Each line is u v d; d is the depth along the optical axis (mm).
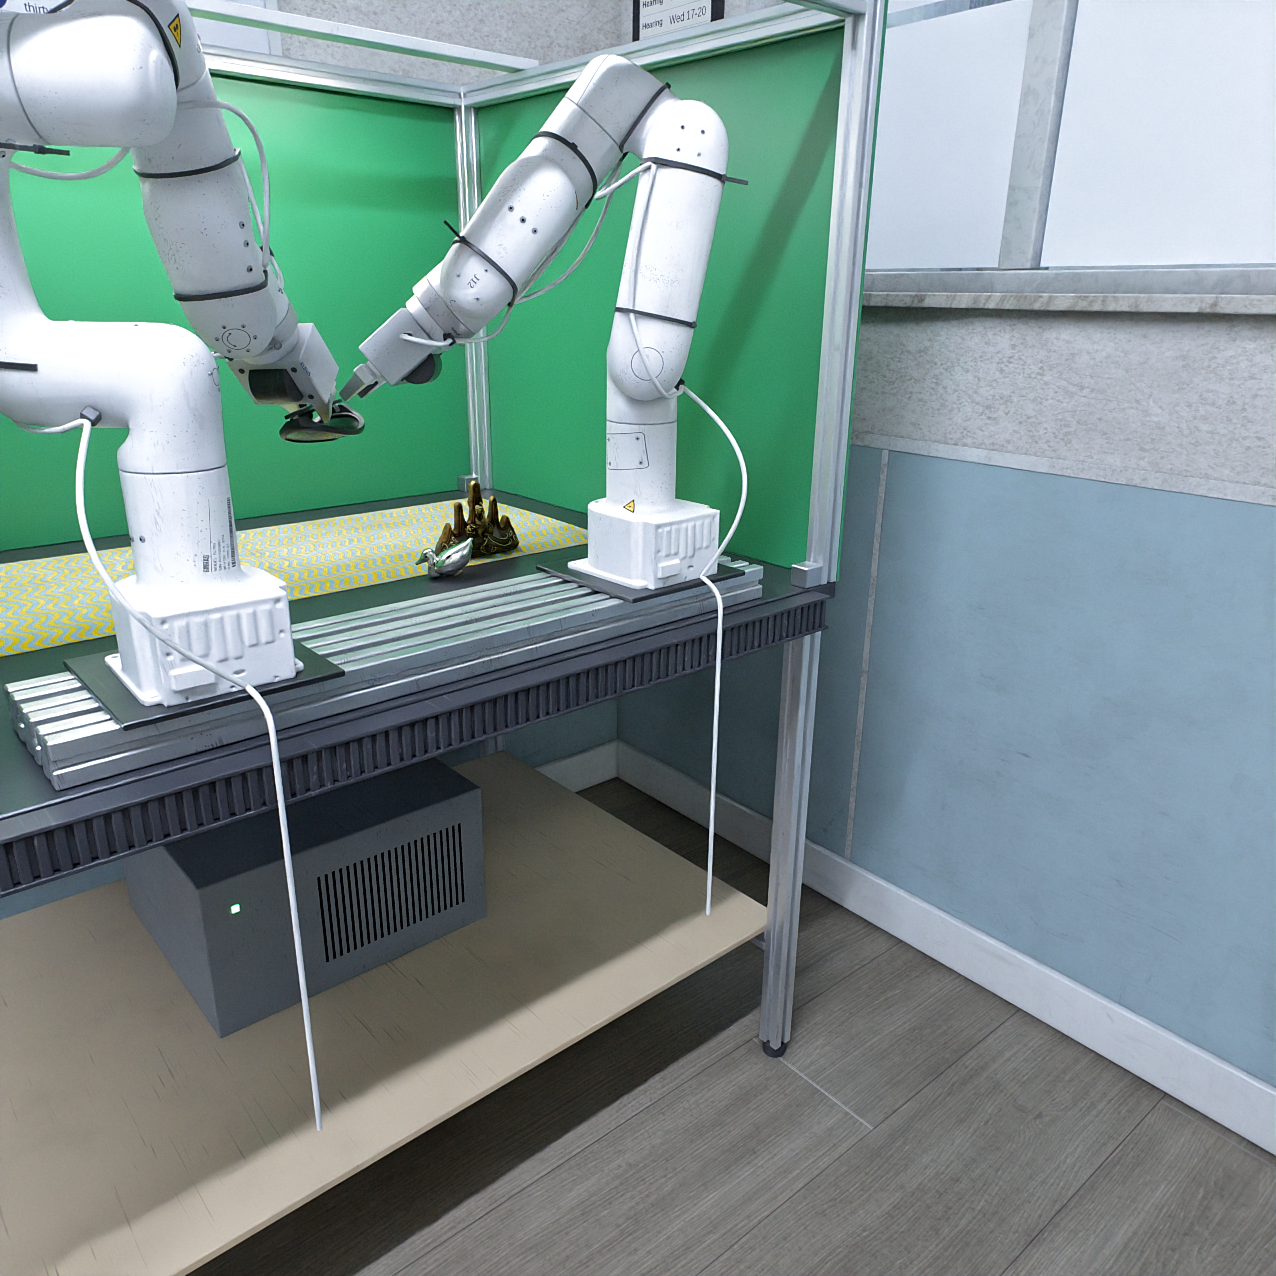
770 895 1466
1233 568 1279
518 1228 1265
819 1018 1631
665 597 1118
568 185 984
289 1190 1048
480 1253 1233
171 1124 1129
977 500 1535
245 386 1038
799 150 1207
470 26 1721
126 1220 1015
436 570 1288
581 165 1003
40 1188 1050
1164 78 1329
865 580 1732
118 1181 1058
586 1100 1463
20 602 1177
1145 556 1359
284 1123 1130
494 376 1795
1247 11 1246
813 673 1341
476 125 1669
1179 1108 1465
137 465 771
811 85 1175
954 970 1750
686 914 1510
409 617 1032
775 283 1276
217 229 818
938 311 1522
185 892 1227
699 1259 1228
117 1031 1267
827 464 1237
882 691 1754
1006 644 1548
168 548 792
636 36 1863
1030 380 1434
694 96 1311
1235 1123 1420
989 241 1556
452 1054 1232
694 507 1151
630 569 1102
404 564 1357
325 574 1306
